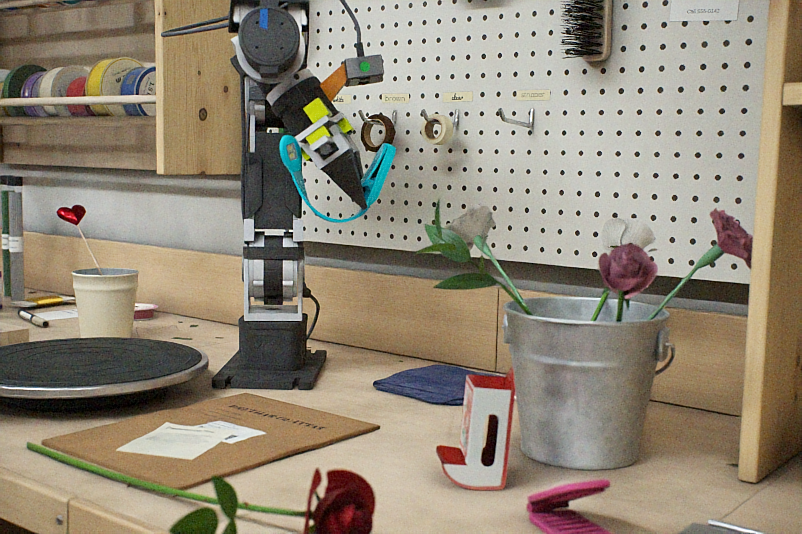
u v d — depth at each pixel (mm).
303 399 1212
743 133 1133
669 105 1184
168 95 1515
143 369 1170
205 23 1248
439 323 1434
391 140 1400
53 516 868
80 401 1133
